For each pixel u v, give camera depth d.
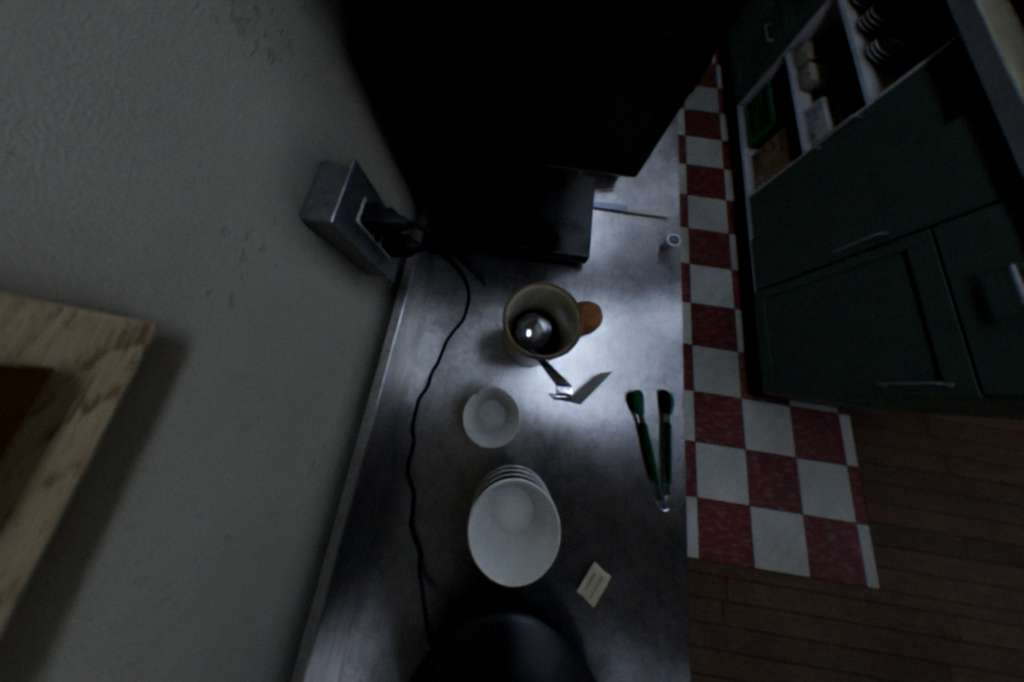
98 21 0.114
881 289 0.920
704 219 1.662
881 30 1.118
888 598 1.171
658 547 0.425
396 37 0.220
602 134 0.273
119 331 0.123
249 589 0.236
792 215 1.282
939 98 0.862
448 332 0.510
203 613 0.198
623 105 0.244
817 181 1.193
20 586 0.106
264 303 0.209
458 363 0.495
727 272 1.569
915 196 0.871
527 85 0.240
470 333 0.511
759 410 1.369
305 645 0.301
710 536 1.220
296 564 0.293
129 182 0.130
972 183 0.762
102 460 0.135
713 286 1.544
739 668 1.100
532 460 0.455
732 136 1.814
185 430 0.169
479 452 0.457
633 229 0.577
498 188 0.384
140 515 0.153
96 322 0.115
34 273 0.108
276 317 0.222
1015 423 1.375
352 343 0.336
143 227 0.137
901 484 1.290
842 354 1.000
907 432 1.354
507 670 0.273
